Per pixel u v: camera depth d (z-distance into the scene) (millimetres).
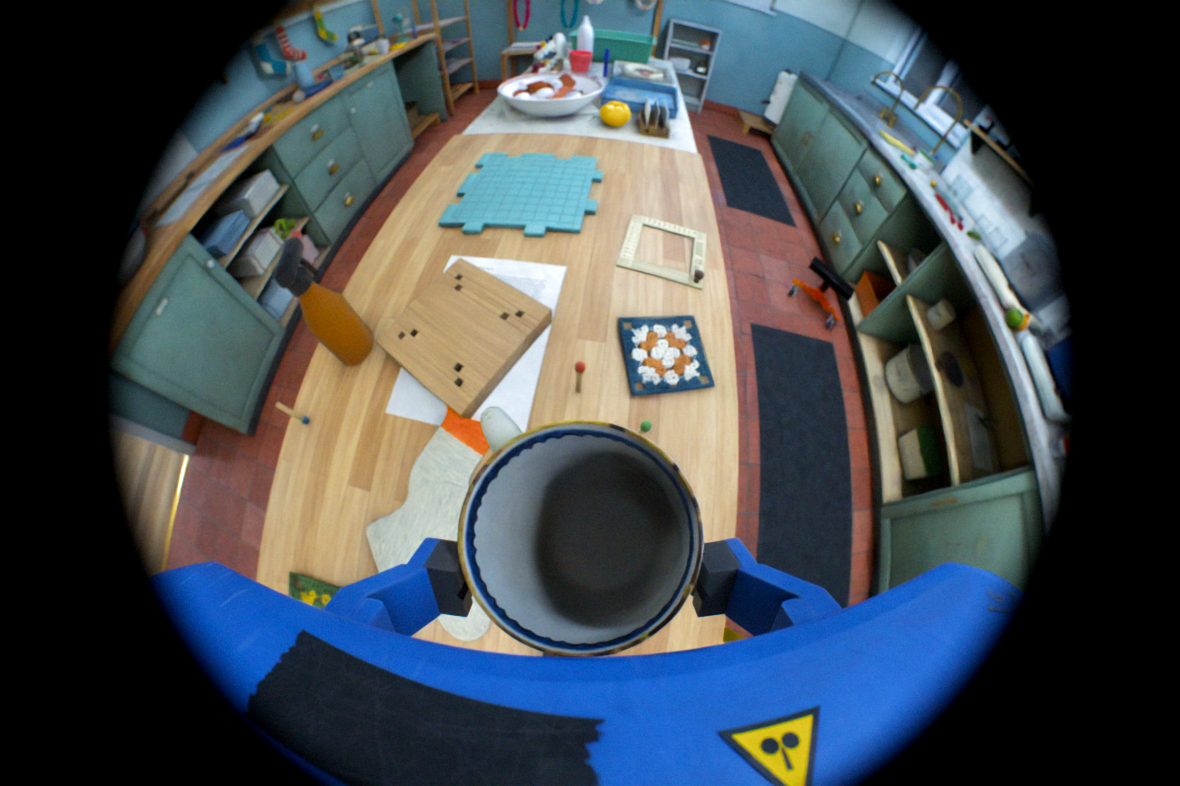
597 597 117
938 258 889
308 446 404
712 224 634
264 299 1219
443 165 691
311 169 1160
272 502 359
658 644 336
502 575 91
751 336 1542
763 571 72
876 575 1046
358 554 352
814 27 1586
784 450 1311
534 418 450
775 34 1792
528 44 2235
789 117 2015
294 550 336
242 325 1001
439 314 467
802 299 1677
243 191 885
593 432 91
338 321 380
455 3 1794
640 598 106
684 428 455
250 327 1053
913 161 1065
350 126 1302
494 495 95
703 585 78
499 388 463
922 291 1079
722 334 521
